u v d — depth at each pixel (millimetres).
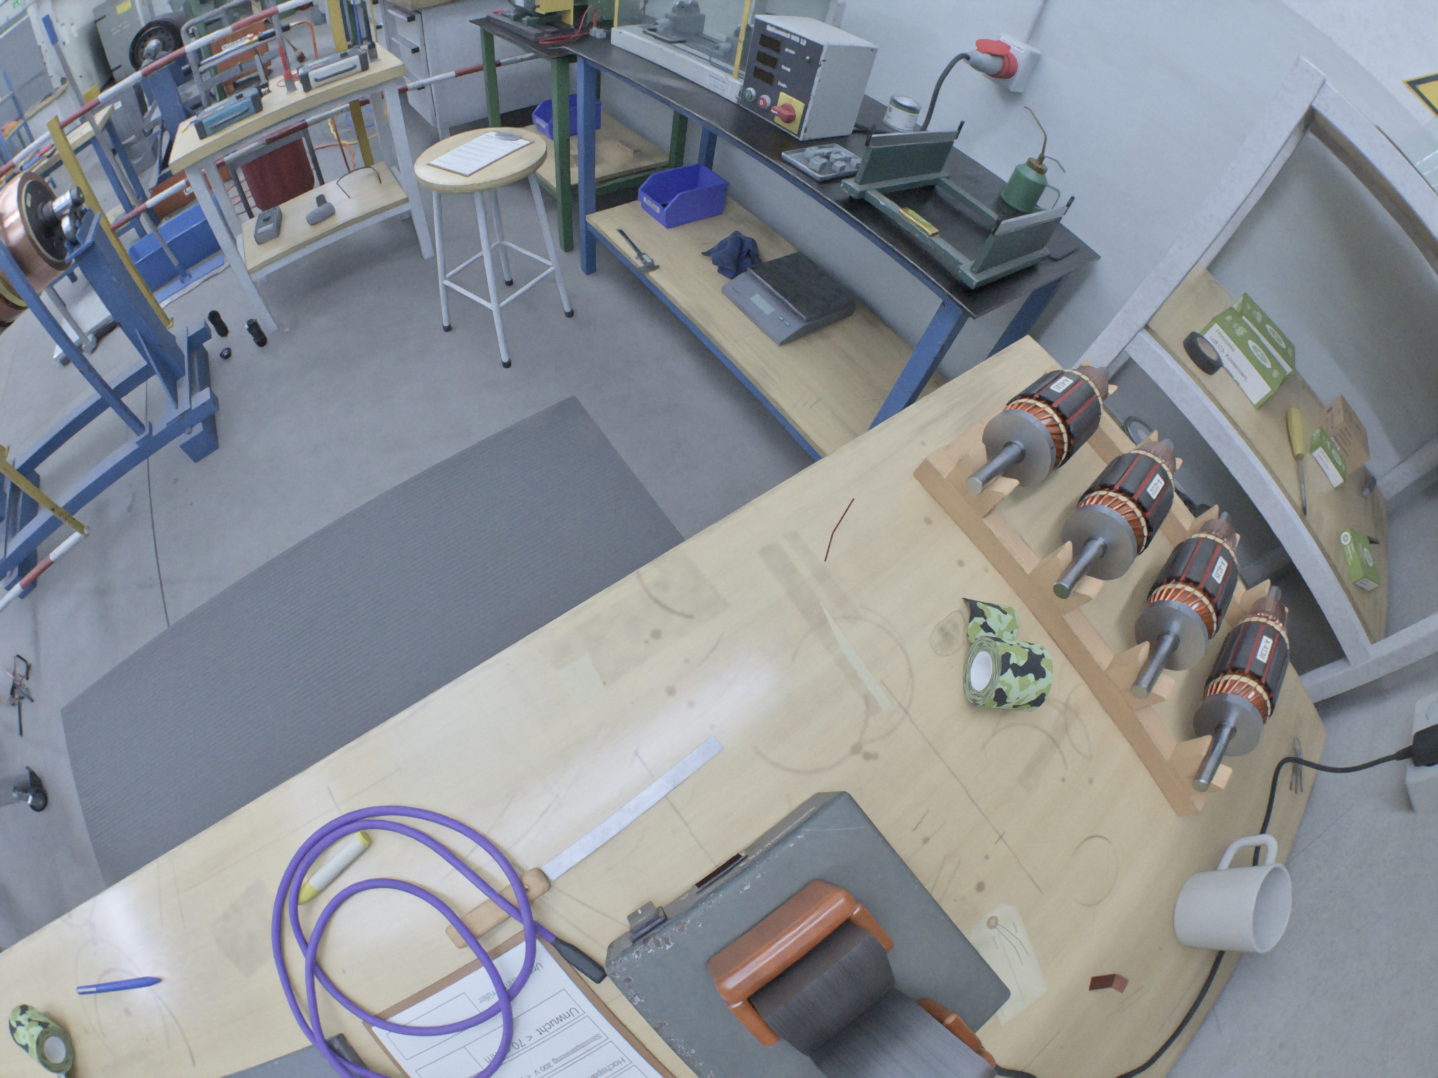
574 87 2132
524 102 2052
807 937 226
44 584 1011
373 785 324
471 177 1073
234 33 2375
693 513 1426
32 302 616
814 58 764
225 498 1262
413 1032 240
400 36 1670
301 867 276
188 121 998
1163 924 320
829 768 373
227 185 2023
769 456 1537
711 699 387
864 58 791
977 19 801
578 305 1729
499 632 1220
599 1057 257
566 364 1604
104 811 801
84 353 1429
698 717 380
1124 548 392
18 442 1192
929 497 491
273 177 1607
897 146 756
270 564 1200
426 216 1909
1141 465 425
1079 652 417
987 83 892
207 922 245
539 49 1207
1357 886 229
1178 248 439
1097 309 1004
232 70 1113
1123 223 846
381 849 305
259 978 237
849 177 862
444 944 283
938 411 544
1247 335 543
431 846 307
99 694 933
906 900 280
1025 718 404
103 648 994
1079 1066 259
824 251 1604
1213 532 422
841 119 909
